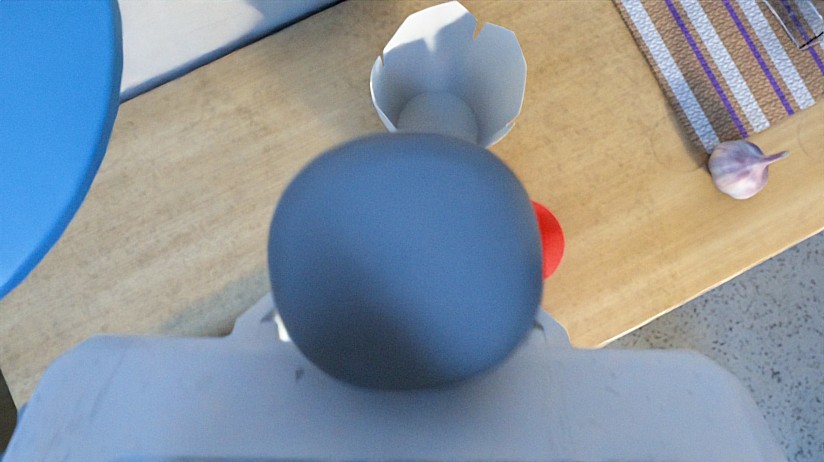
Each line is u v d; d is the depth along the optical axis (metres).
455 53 0.485
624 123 0.559
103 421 0.138
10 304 0.527
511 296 0.125
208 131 0.550
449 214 0.122
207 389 0.147
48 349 0.523
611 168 0.554
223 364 0.154
